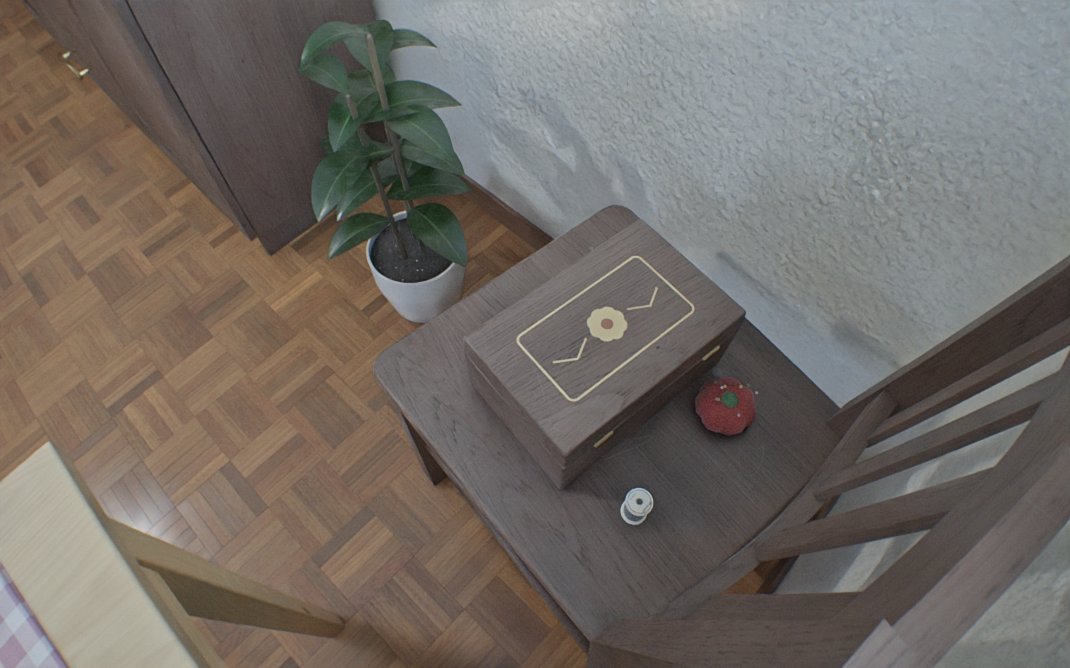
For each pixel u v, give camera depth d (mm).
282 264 1382
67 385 1228
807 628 232
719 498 676
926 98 597
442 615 1030
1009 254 637
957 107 579
